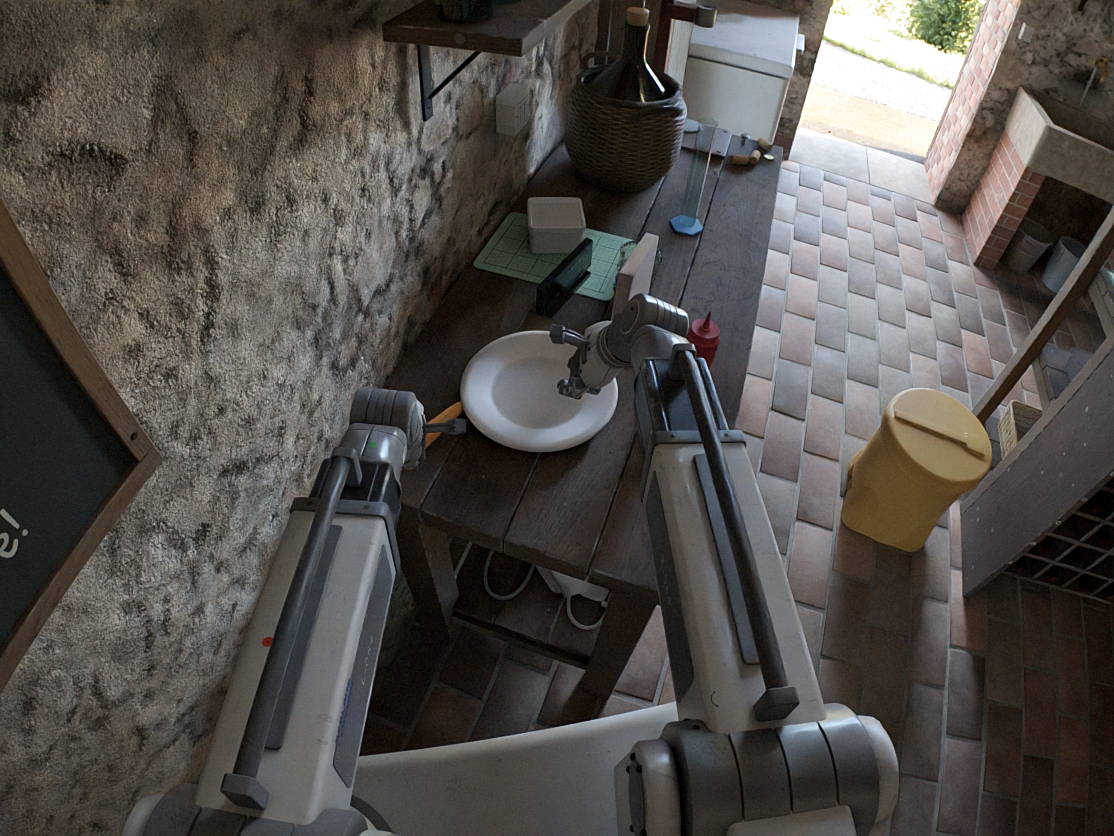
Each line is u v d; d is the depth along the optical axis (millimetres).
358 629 445
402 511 969
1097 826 1246
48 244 419
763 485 1996
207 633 774
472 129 1138
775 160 1669
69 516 491
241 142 602
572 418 1053
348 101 756
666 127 1352
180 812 315
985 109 2704
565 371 1118
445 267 1245
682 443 555
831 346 2419
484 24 731
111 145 445
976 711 1512
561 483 980
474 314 1211
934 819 1333
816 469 2043
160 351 585
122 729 635
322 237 810
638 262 1031
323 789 351
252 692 391
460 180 1167
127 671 634
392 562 559
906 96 4325
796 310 2546
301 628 431
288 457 883
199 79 513
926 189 3328
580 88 1355
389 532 537
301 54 639
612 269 1306
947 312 2610
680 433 561
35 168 383
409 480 973
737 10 2647
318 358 893
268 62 592
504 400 1072
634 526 937
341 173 796
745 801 333
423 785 485
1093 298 1468
